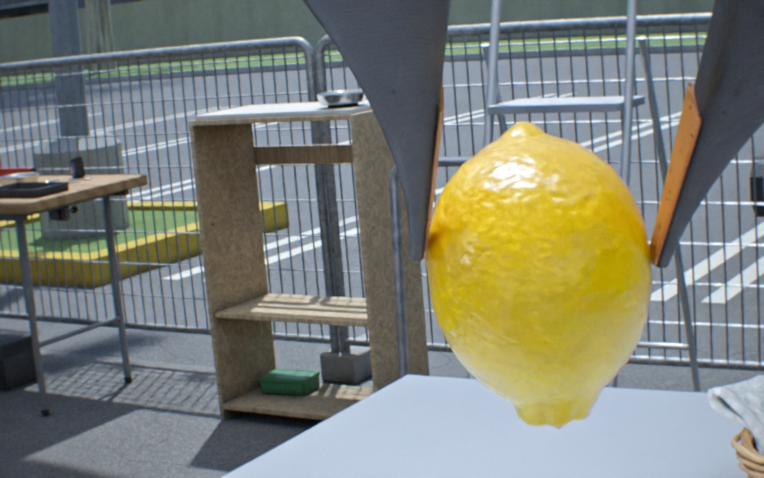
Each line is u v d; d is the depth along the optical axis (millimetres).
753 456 907
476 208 366
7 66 5292
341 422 1320
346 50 320
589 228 360
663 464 1123
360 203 3960
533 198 361
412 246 377
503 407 1324
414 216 367
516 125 383
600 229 361
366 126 3971
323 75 4544
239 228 4435
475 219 366
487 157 375
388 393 1405
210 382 4860
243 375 4468
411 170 352
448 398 1370
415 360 4235
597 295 361
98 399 4740
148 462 4018
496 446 1211
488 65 3756
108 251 5206
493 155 374
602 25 4000
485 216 364
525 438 1226
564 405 379
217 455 4042
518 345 364
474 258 365
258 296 4529
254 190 4497
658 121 3630
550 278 358
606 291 361
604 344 367
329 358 4718
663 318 4093
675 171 360
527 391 375
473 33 4226
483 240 363
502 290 361
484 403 1342
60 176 4994
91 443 4238
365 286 4006
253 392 4487
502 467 1155
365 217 3978
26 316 5504
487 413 1309
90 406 4658
